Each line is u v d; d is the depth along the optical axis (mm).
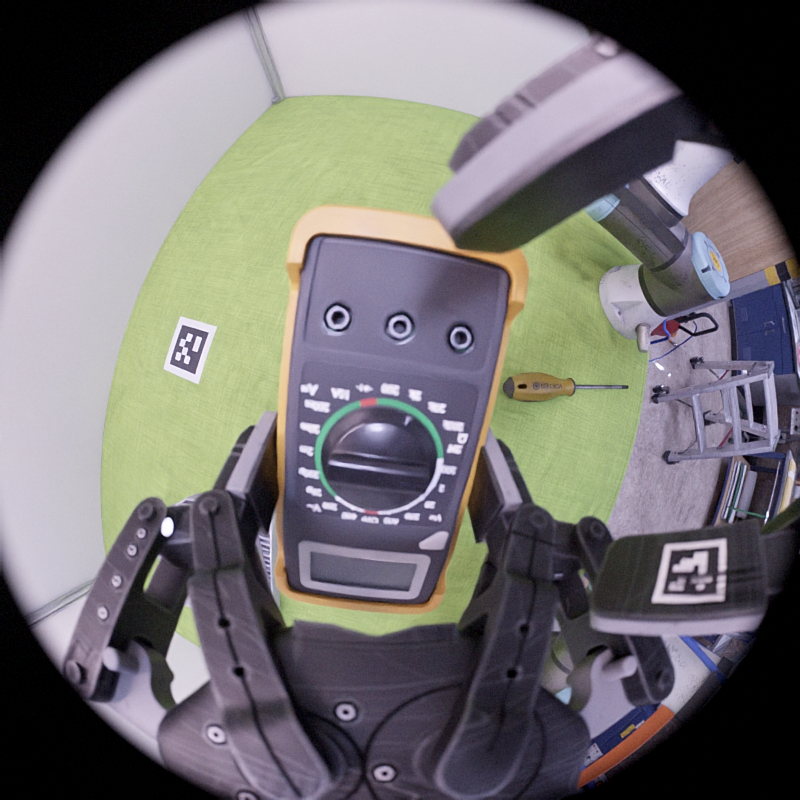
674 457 1108
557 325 353
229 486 62
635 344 354
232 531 51
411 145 356
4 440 106
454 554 349
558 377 352
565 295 354
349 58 245
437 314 70
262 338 350
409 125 357
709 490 1221
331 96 358
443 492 84
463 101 327
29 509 148
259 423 84
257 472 69
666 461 1164
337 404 75
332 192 354
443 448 80
